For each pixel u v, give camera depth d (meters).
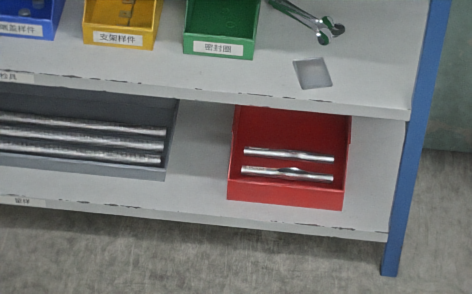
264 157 2.920
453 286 2.865
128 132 2.937
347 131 2.871
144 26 2.664
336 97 2.541
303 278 2.864
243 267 2.880
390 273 2.867
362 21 2.706
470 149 3.147
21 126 2.959
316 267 2.888
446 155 3.148
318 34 2.657
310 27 2.663
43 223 2.948
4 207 2.977
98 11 2.692
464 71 2.977
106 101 3.023
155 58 2.601
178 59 2.602
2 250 2.888
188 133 2.968
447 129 3.109
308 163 2.912
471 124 3.090
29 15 2.657
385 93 2.554
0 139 2.928
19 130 2.915
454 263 2.911
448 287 2.863
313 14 2.716
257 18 2.634
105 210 2.819
